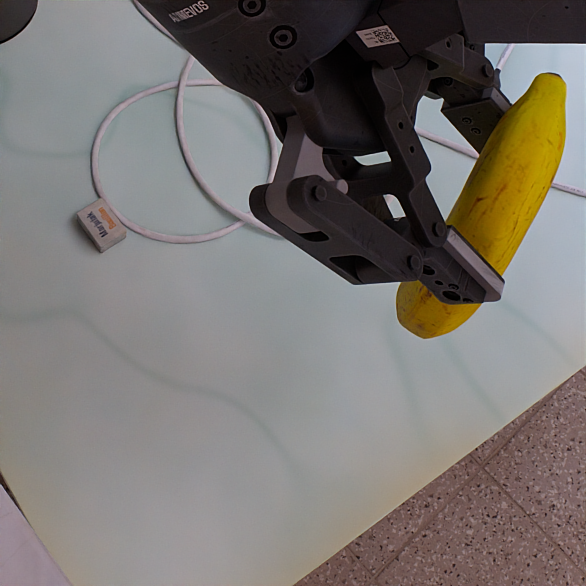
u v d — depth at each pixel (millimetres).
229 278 595
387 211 346
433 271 341
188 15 298
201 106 658
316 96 308
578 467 1262
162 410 554
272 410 554
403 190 324
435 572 1197
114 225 599
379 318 583
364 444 545
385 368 568
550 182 350
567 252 606
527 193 345
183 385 561
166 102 659
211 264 599
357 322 582
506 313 586
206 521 524
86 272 596
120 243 606
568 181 632
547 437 1281
